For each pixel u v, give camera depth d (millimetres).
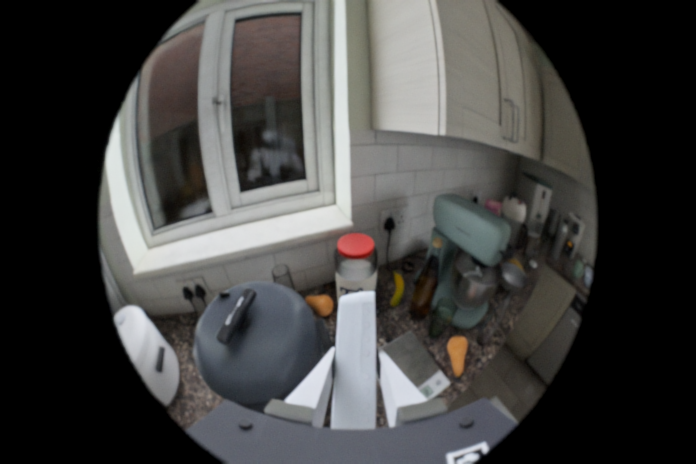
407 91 382
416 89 353
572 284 442
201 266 509
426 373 385
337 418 102
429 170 752
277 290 376
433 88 307
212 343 235
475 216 458
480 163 905
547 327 613
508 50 309
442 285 655
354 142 579
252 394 186
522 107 456
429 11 211
